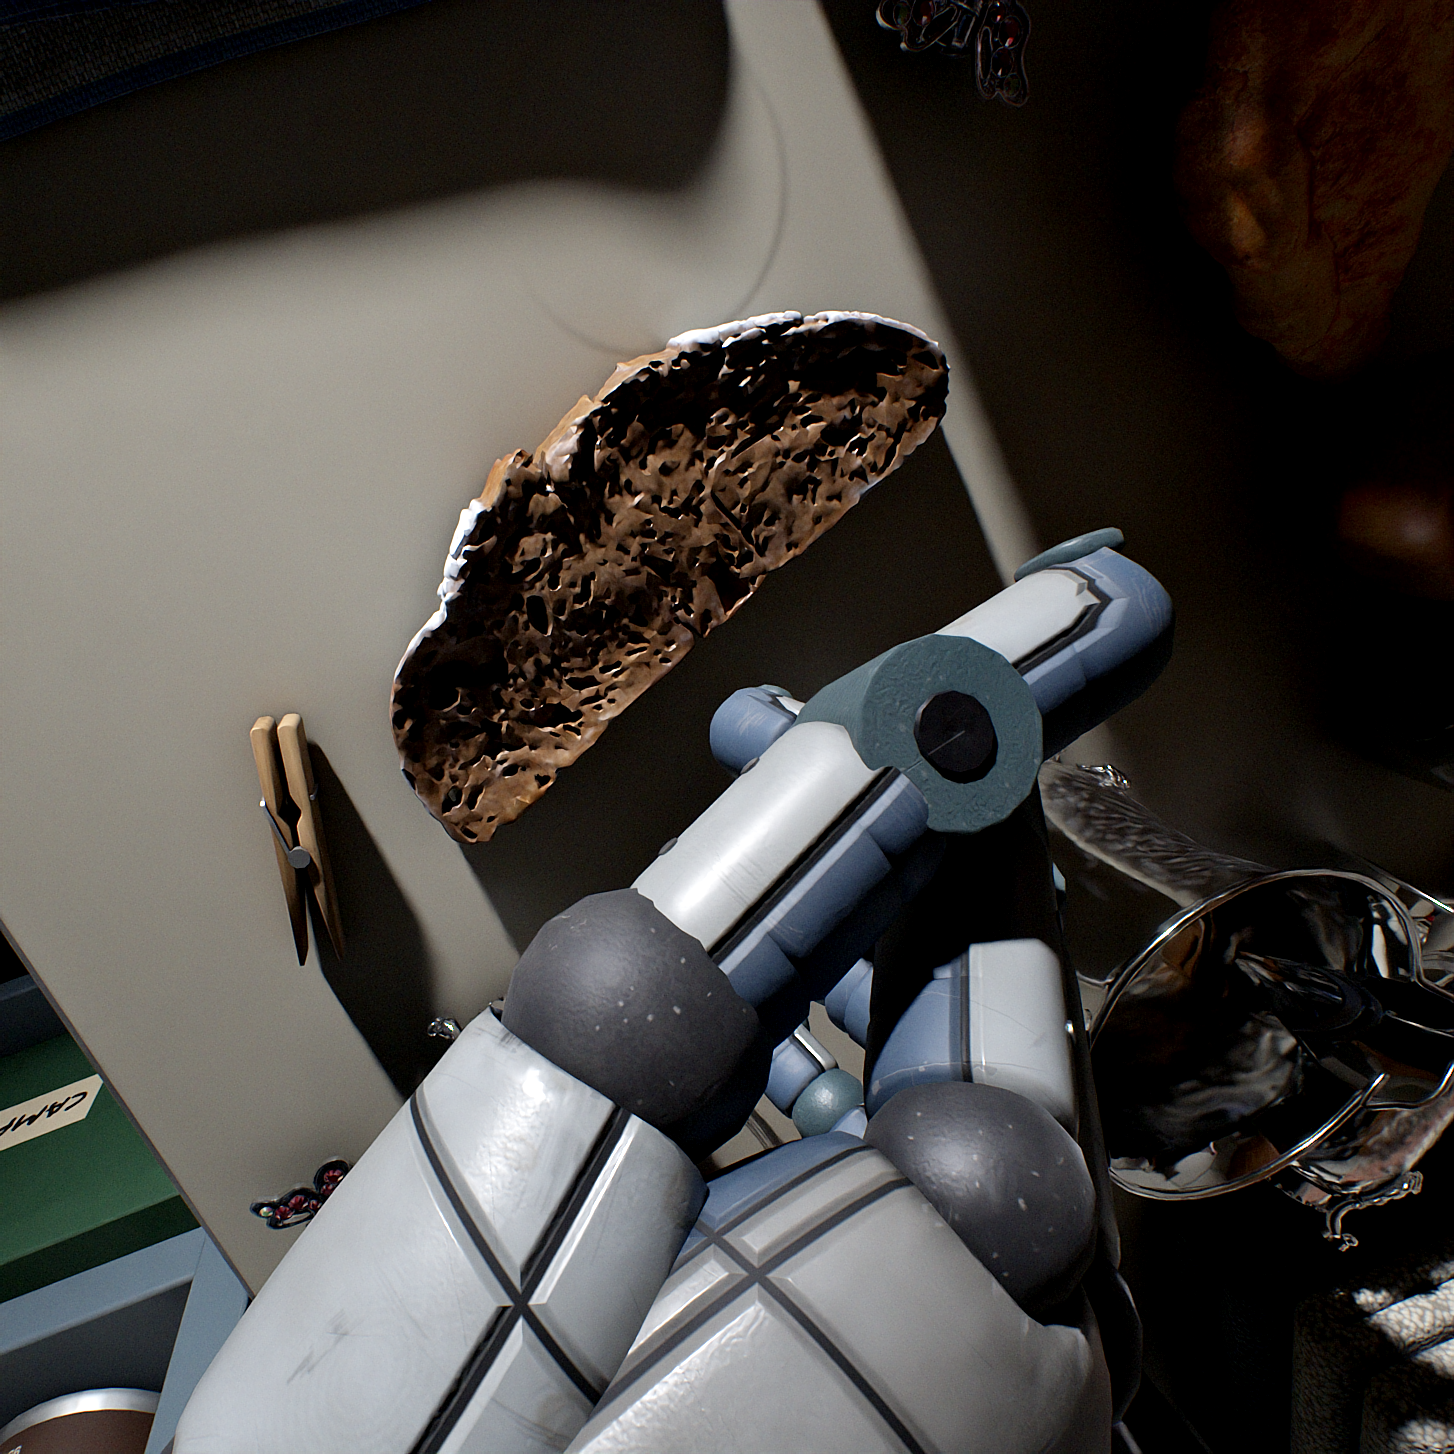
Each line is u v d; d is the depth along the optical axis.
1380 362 0.269
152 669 0.230
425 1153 0.062
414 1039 0.284
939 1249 0.058
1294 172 0.203
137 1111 0.273
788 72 0.212
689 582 0.237
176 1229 0.518
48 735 0.230
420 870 0.264
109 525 0.216
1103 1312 0.071
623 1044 0.063
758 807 0.072
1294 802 0.323
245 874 0.254
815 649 0.265
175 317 0.204
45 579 0.218
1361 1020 0.219
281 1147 0.288
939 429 0.249
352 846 0.257
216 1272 0.393
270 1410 0.055
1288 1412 0.364
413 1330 0.054
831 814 0.070
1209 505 0.274
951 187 0.228
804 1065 0.137
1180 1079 0.233
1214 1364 0.395
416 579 0.235
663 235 0.218
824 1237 0.059
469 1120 0.062
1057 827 0.233
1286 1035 0.224
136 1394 0.408
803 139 0.217
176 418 0.211
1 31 0.179
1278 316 0.229
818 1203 0.061
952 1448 0.054
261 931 0.261
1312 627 0.297
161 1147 0.279
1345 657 0.304
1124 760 0.301
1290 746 0.313
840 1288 0.056
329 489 0.223
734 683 0.263
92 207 0.194
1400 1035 0.214
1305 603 0.293
